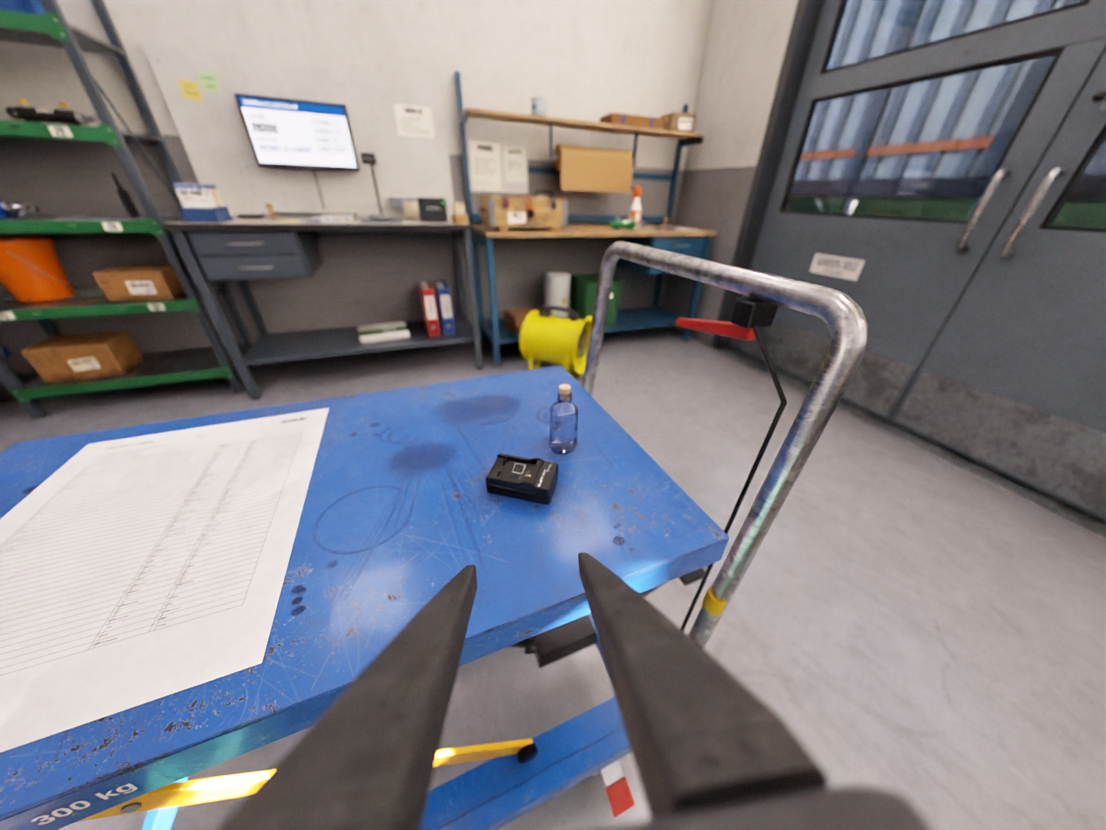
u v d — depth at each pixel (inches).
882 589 46.85
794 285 14.58
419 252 101.71
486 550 14.96
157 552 14.40
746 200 100.43
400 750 3.36
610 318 113.72
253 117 74.30
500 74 89.78
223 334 75.44
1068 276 56.95
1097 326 55.32
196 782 14.41
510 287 116.18
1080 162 54.33
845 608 44.50
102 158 72.59
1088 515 59.23
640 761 3.69
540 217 89.15
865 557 51.02
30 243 66.40
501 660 38.43
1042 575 49.36
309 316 99.08
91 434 20.95
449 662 4.99
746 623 42.56
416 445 20.96
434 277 106.28
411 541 15.24
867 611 44.25
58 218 64.47
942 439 74.47
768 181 97.25
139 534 15.11
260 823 2.80
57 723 9.80
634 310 132.32
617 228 100.06
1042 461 62.64
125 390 85.29
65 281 72.18
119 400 81.35
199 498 16.93
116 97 69.69
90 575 13.48
